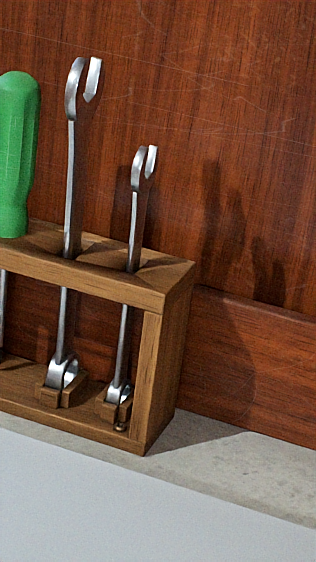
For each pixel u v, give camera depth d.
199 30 0.818
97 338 0.870
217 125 0.838
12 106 0.768
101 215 0.894
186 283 0.799
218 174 0.850
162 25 0.826
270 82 0.814
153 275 0.783
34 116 0.777
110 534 0.696
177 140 0.852
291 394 0.830
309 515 0.775
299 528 0.721
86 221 0.900
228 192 0.852
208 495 0.781
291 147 0.824
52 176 0.897
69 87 0.731
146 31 0.832
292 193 0.836
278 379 0.830
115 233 0.895
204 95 0.833
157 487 0.741
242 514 0.727
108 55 0.848
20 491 0.721
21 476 0.734
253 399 0.842
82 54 0.855
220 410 0.855
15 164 0.784
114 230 0.895
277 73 0.810
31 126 0.780
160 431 0.833
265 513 0.772
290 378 0.826
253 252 0.861
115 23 0.838
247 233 0.858
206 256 0.876
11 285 0.880
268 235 0.853
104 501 0.722
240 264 0.868
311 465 0.825
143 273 0.784
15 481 0.729
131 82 0.849
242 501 0.780
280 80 0.811
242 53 0.813
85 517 0.707
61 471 0.744
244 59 0.814
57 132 0.883
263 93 0.818
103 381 0.881
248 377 0.837
